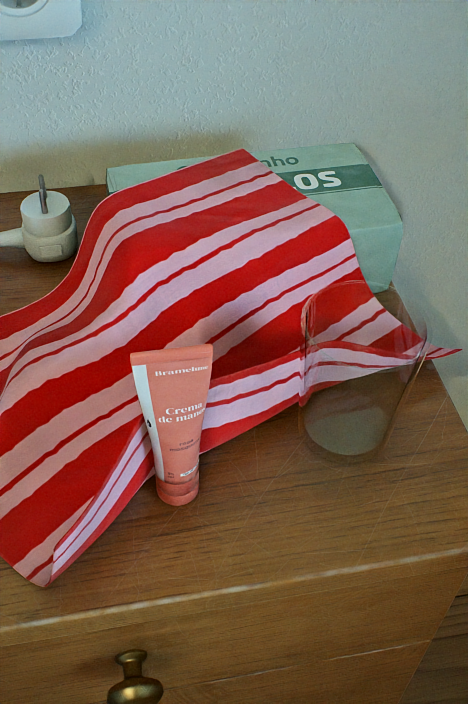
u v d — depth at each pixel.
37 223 0.562
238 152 0.585
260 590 0.419
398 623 0.526
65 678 0.485
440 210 0.785
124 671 0.470
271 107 0.662
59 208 0.568
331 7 0.607
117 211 0.530
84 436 0.477
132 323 0.496
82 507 0.444
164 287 0.507
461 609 1.021
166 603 0.409
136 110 0.640
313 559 0.427
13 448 0.455
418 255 0.825
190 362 0.377
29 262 0.591
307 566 0.424
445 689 0.949
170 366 0.376
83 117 0.635
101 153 0.663
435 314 0.901
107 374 0.495
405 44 0.643
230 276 0.518
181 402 0.391
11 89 0.606
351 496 0.456
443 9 0.627
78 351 0.483
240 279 0.521
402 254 0.820
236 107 0.655
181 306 0.517
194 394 0.391
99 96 0.624
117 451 0.471
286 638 0.507
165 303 0.511
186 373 0.382
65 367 0.478
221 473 0.464
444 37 0.645
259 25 0.607
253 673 0.545
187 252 0.504
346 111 0.679
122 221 0.521
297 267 0.529
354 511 0.449
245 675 0.544
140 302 0.499
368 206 0.544
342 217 0.535
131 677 0.463
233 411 0.453
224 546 0.431
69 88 0.615
